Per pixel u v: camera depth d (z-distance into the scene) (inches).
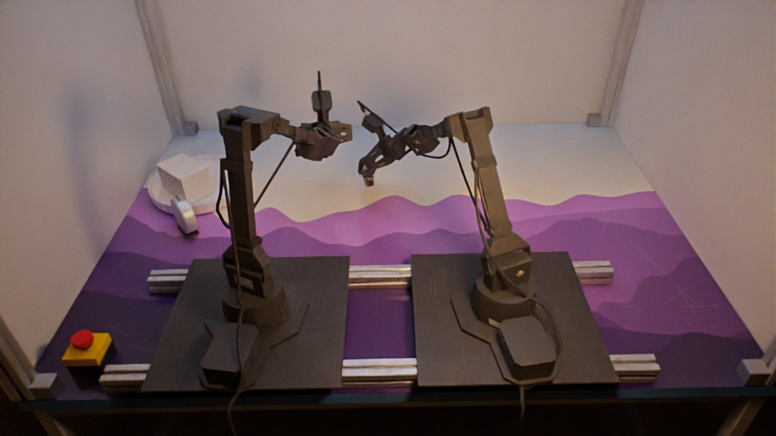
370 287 52.80
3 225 43.04
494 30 70.15
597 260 55.55
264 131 39.16
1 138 43.02
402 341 47.88
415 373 43.32
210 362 41.53
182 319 47.83
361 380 44.04
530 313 46.12
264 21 69.16
